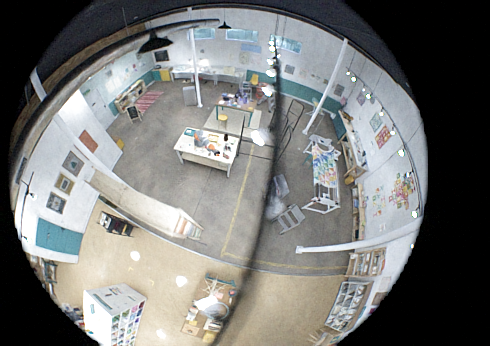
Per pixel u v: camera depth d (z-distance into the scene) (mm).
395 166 1573
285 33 3400
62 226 2038
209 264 2862
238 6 2416
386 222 1545
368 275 1246
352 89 3835
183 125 5017
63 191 2179
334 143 4626
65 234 2120
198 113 5332
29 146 361
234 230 3269
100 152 3470
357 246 1095
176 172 4072
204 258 2937
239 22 3605
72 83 682
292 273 2596
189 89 4910
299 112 5479
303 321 1660
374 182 2541
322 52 3325
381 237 686
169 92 6326
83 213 2994
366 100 2937
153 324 1794
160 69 6378
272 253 2929
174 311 2142
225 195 3719
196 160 3917
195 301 1841
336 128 4864
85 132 2664
